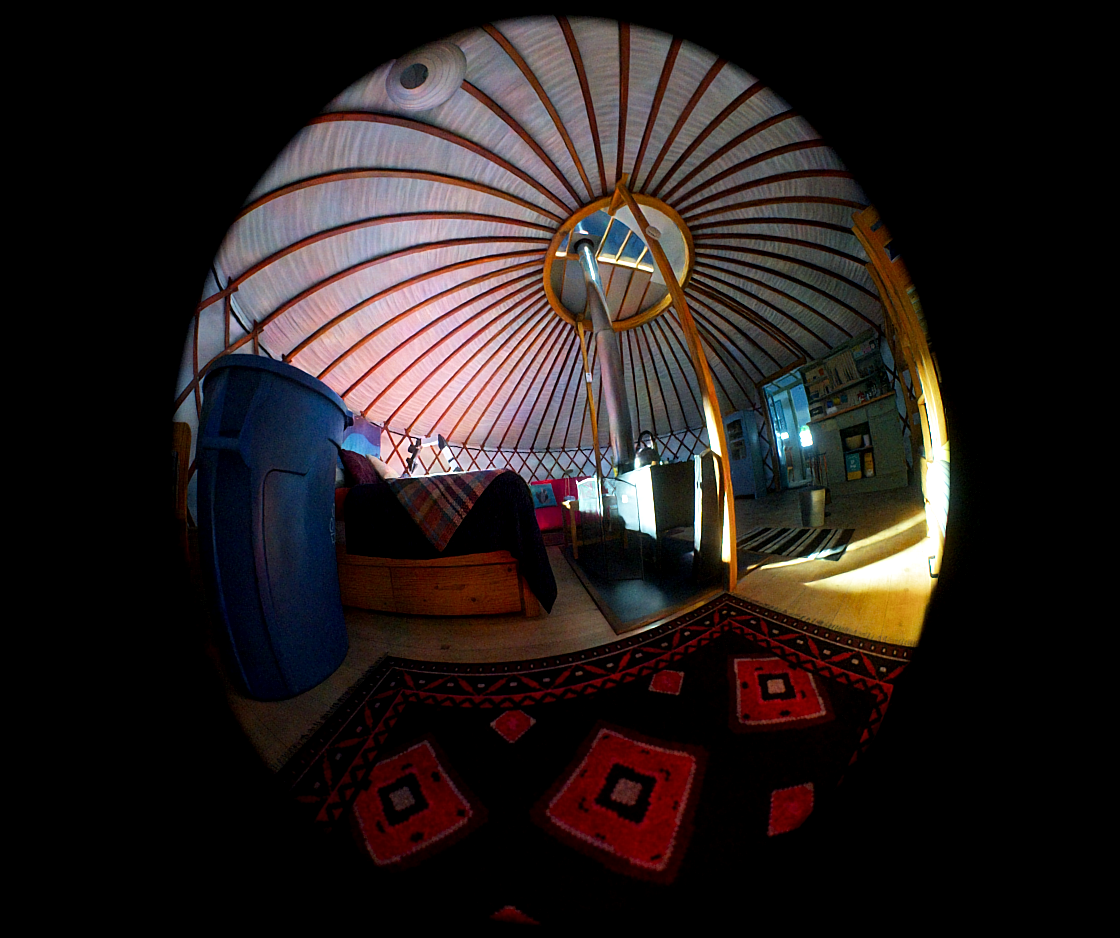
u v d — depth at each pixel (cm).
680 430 472.6
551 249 173.5
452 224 103.7
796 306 133.6
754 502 257.1
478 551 85.4
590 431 501.4
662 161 78.5
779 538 101.2
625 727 30.7
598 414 457.1
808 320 133.1
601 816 13.3
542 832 11.2
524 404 391.3
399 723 27.4
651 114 40.7
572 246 196.9
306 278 54.7
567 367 358.9
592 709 37.5
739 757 14.2
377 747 18.7
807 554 65.4
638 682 43.1
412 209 74.8
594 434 258.2
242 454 15.9
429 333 187.3
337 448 58.2
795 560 68.1
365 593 77.8
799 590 47.8
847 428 111.6
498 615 91.3
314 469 42.2
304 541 35.4
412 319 159.2
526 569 90.9
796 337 165.6
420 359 203.0
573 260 217.0
